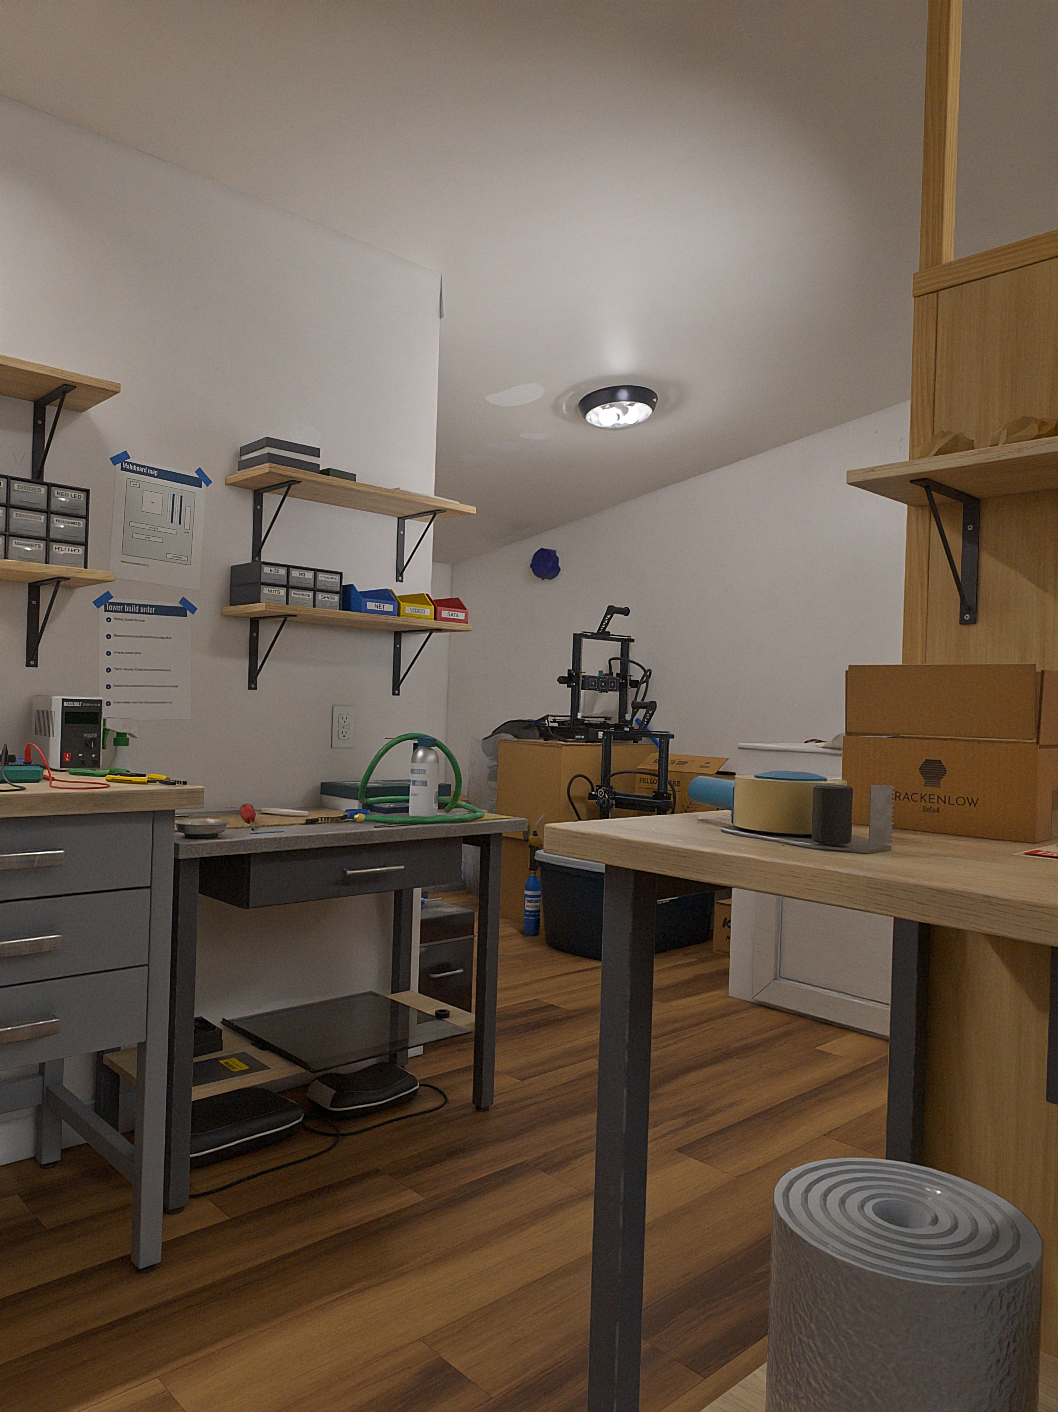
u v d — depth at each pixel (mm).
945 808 1044
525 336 3326
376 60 2081
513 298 3076
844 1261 948
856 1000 3258
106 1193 2047
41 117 2160
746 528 4644
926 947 1462
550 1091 2671
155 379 2345
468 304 3094
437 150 2373
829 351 3590
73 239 2213
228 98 2161
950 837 1016
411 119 2263
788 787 938
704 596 4810
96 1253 1826
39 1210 1971
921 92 2285
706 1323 1676
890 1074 1470
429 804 2347
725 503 4733
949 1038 1469
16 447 2144
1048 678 997
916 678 1065
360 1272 1793
